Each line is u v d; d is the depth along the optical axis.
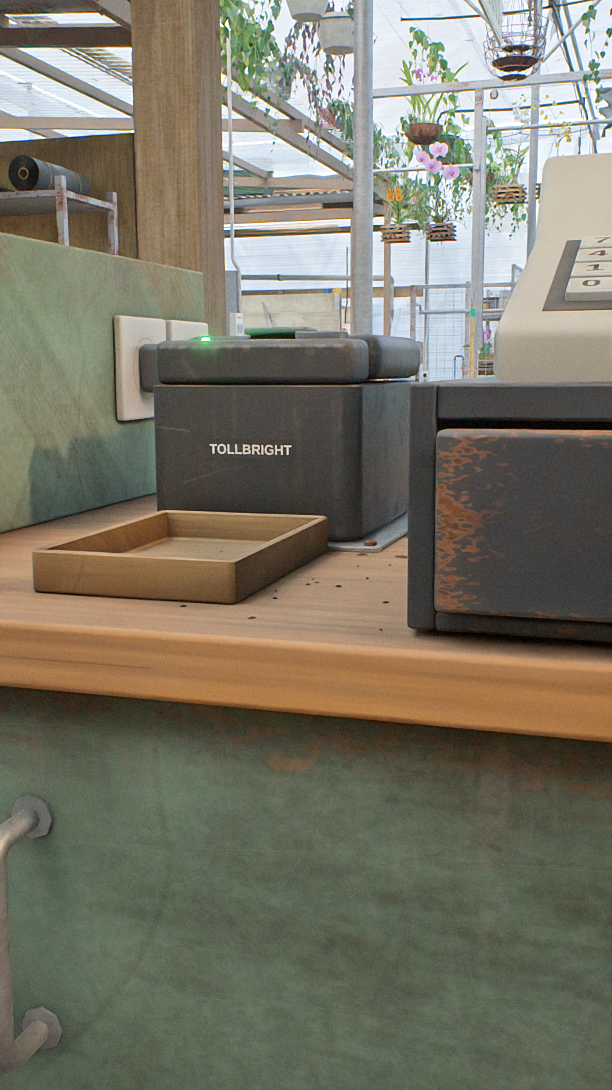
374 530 0.725
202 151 1.096
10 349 0.738
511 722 0.426
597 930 0.450
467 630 0.447
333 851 0.480
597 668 0.414
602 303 0.458
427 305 11.812
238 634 0.460
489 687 0.427
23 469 0.759
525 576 0.422
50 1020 0.537
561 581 0.418
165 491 0.703
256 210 10.208
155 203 1.107
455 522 0.427
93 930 0.524
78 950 0.529
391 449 0.743
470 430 0.422
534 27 5.839
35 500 0.775
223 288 1.163
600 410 0.417
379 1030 0.487
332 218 8.961
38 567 0.543
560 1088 0.466
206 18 1.092
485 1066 0.475
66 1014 0.537
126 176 4.637
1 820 0.530
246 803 0.489
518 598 0.424
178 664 0.466
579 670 0.416
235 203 9.167
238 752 0.486
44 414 0.782
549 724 0.422
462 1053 0.477
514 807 0.452
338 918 0.485
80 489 0.836
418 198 10.725
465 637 0.453
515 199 5.909
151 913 0.513
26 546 0.687
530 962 0.461
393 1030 0.485
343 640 0.449
